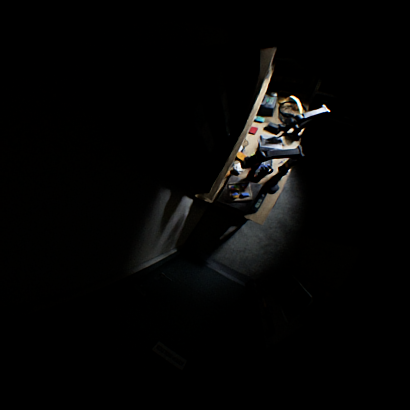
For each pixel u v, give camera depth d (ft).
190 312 2.615
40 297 1.353
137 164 1.739
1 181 0.709
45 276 1.333
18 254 0.986
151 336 1.696
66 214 1.285
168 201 2.974
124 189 1.785
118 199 1.789
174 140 1.144
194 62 1.227
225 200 3.596
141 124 1.057
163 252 4.787
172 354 1.395
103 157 1.320
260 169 2.816
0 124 0.549
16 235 0.929
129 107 1.013
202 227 6.673
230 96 1.173
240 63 0.930
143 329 1.808
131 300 2.461
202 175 1.591
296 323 2.389
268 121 3.481
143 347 1.424
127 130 1.360
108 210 1.741
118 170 1.554
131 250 2.793
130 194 1.925
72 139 0.997
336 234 3.710
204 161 1.378
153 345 1.511
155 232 3.281
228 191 3.605
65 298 1.656
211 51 1.149
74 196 1.273
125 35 0.693
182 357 1.360
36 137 0.777
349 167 3.749
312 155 4.735
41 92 0.628
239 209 3.375
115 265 2.584
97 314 1.796
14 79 0.455
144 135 1.328
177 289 3.412
